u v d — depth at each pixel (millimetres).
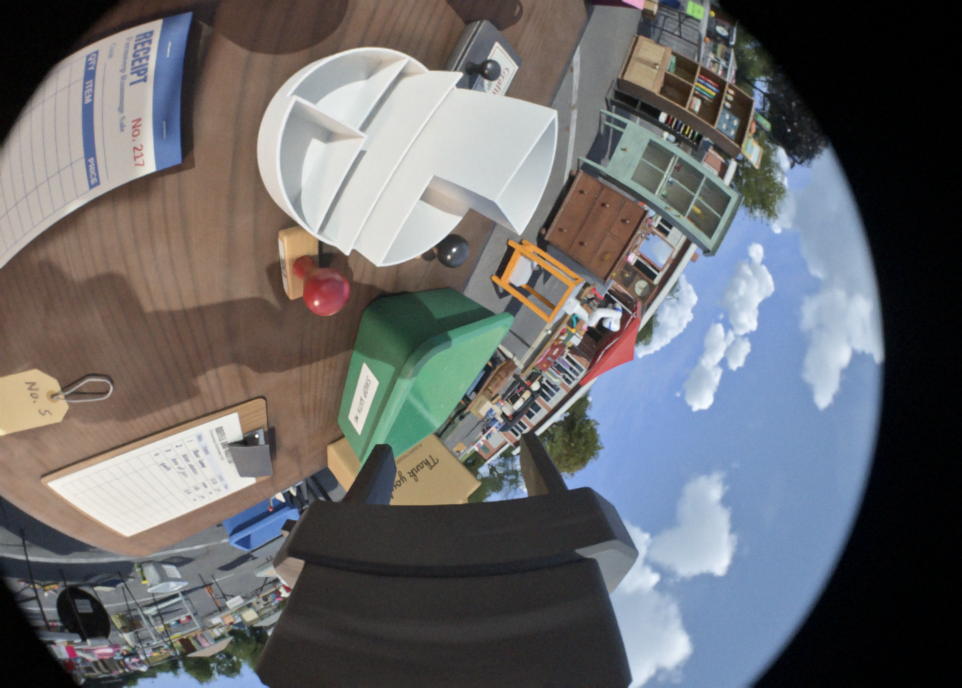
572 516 57
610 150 2092
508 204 159
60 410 76
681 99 789
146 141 53
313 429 408
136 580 1183
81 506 104
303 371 298
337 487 3687
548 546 51
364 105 113
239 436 277
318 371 319
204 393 206
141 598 1413
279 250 178
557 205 2199
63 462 82
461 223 306
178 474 226
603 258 1946
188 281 137
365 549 60
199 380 193
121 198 66
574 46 140
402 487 469
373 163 137
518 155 105
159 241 103
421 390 535
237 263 159
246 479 350
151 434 173
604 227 1832
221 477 298
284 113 79
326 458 532
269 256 175
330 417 422
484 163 116
